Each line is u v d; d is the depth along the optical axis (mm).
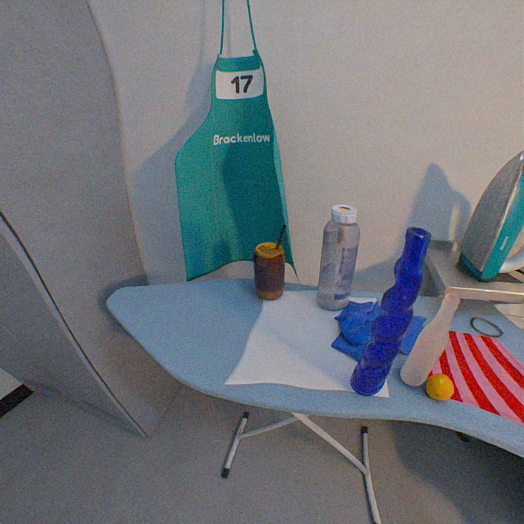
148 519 776
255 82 582
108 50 619
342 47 492
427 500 808
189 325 573
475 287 478
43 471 916
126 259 887
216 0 505
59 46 520
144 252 964
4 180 442
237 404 1239
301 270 825
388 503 793
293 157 666
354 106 558
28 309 607
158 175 790
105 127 671
